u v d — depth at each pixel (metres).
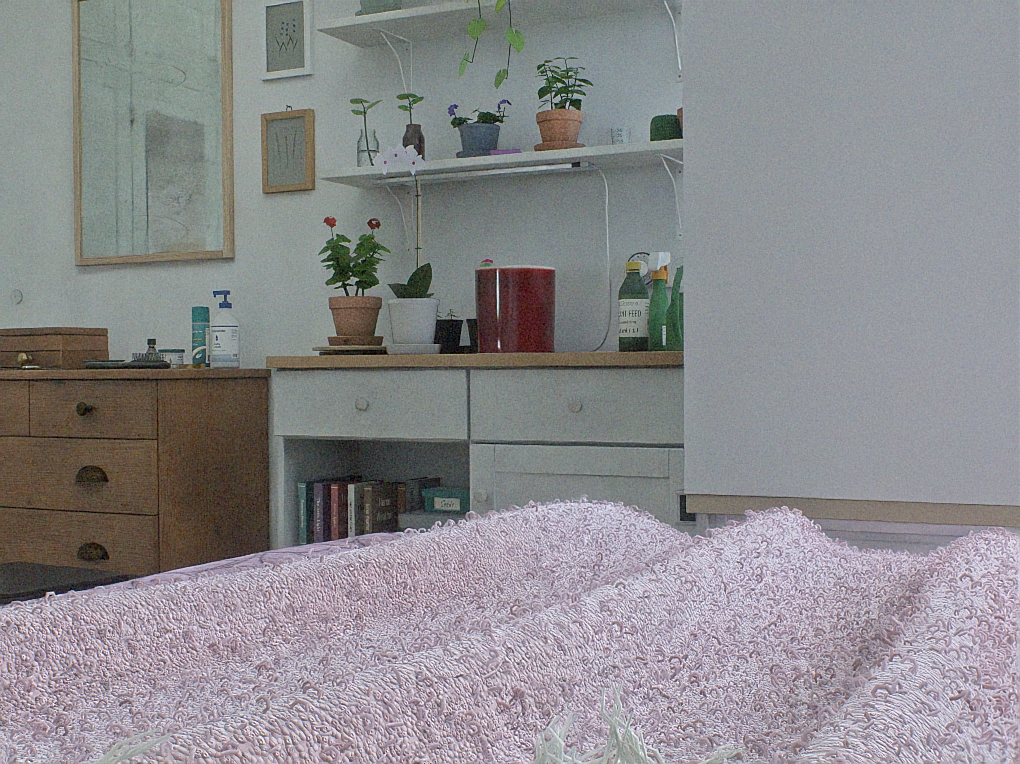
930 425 1.487
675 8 2.991
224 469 3.346
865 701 0.489
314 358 3.008
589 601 0.695
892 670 0.529
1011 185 1.445
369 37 3.268
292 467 3.135
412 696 0.531
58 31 3.841
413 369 2.938
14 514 3.316
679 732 0.620
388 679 0.531
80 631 0.695
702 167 1.596
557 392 2.760
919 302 1.489
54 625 0.685
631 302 2.759
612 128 3.069
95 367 3.266
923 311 1.488
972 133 1.461
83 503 3.211
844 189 1.523
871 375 1.514
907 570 1.108
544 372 2.772
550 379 2.766
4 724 0.628
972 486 1.468
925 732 0.476
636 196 3.046
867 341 1.515
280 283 3.503
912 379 1.494
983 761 0.498
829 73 1.528
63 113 3.838
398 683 0.532
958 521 1.481
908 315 1.495
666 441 2.654
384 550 0.909
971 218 1.463
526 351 2.899
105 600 0.725
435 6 3.046
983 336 1.460
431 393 2.896
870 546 1.534
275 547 3.526
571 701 0.613
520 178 3.179
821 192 1.535
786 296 1.555
